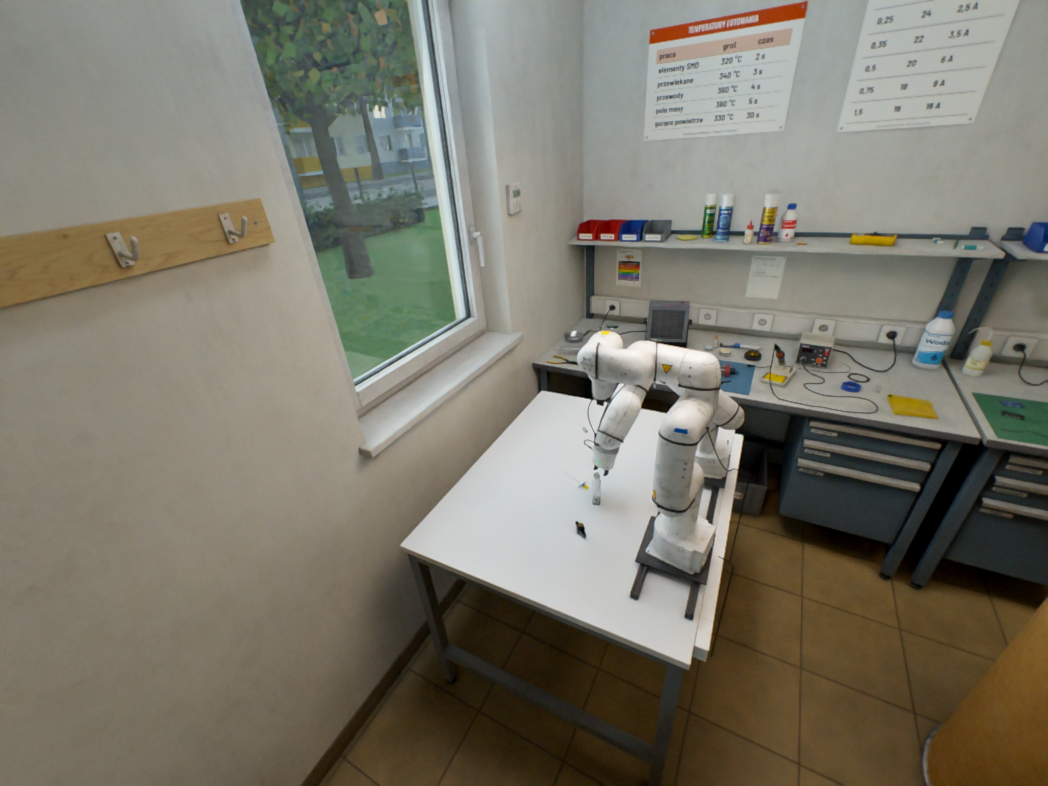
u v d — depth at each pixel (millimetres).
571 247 2414
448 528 1362
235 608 1083
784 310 2221
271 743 1258
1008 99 1568
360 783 1446
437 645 1571
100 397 782
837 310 2113
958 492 1658
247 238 930
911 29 1594
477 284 1891
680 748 1463
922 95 1657
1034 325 1811
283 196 997
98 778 892
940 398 1710
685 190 2179
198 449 940
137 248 726
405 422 1433
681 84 1985
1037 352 1801
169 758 1011
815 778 1371
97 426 786
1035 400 1653
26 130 650
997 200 1696
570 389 2809
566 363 2213
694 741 1476
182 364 884
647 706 1576
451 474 1804
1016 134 1597
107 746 895
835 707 1530
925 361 1890
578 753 1472
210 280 900
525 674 1701
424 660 1776
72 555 789
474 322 1924
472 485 1525
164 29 764
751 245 1944
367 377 1498
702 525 1167
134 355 813
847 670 1628
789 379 1901
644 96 2077
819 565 2014
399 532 1582
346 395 1258
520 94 1726
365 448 1325
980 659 1626
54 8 652
